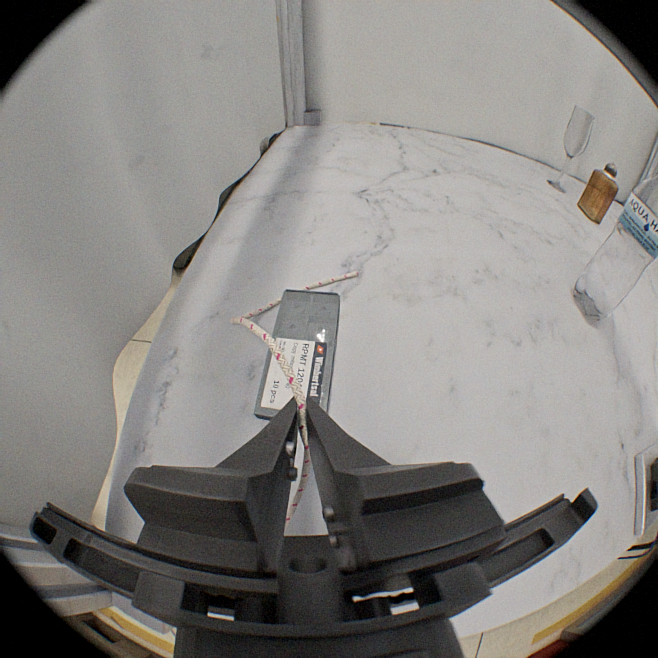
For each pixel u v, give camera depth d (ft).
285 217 0.939
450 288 0.738
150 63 0.360
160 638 0.966
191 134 0.673
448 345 0.630
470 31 0.923
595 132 1.208
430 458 0.479
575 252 0.897
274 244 0.848
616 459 0.385
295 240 0.858
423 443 0.498
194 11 0.393
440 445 0.493
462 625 0.235
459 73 1.271
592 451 0.423
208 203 0.890
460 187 1.132
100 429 0.426
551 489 0.395
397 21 1.020
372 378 0.585
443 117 1.635
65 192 0.309
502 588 0.276
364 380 0.583
